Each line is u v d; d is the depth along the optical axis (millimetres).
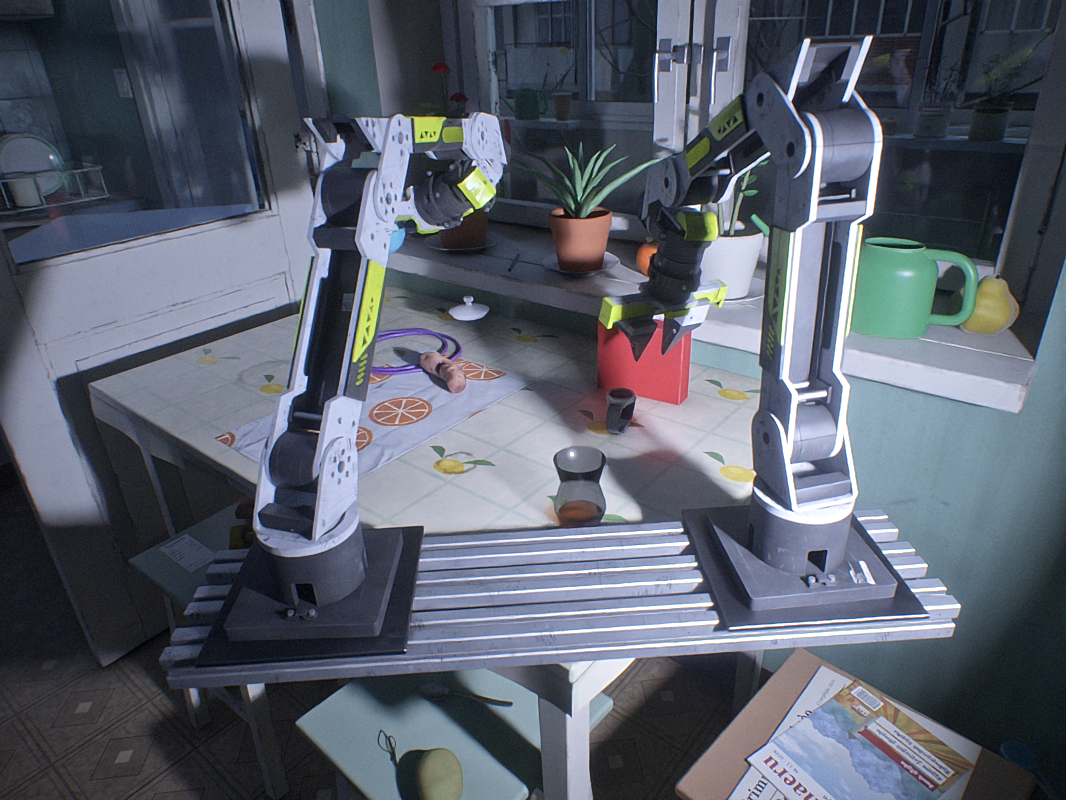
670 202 820
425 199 966
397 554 753
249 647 656
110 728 1542
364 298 681
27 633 1806
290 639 663
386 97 1589
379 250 706
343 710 1025
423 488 964
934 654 1227
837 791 880
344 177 688
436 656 678
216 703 1590
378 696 1044
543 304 1498
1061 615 1071
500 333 1461
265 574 723
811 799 872
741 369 1259
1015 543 1075
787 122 586
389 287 1764
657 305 904
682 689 1578
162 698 1608
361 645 653
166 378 1321
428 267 1533
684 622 672
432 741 974
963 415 1055
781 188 616
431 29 1635
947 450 1088
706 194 814
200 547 1372
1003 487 1056
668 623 672
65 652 1743
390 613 689
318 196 692
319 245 694
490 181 960
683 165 786
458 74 1674
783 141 596
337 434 671
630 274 1383
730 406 1142
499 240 1584
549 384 1238
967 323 1040
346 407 680
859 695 1005
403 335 1471
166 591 1269
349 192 683
